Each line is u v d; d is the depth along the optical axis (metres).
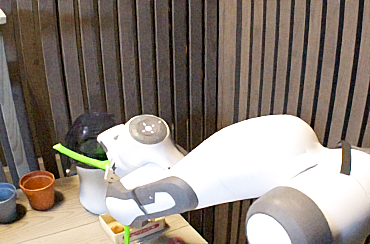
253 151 0.476
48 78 1.217
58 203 1.207
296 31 1.158
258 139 0.474
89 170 1.072
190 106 1.542
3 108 1.106
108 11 1.223
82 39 1.220
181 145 1.596
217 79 1.558
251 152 0.478
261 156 0.467
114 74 1.329
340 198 0.392
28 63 1.164
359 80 1.004
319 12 1.056
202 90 1.562
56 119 1.289
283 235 0.374
